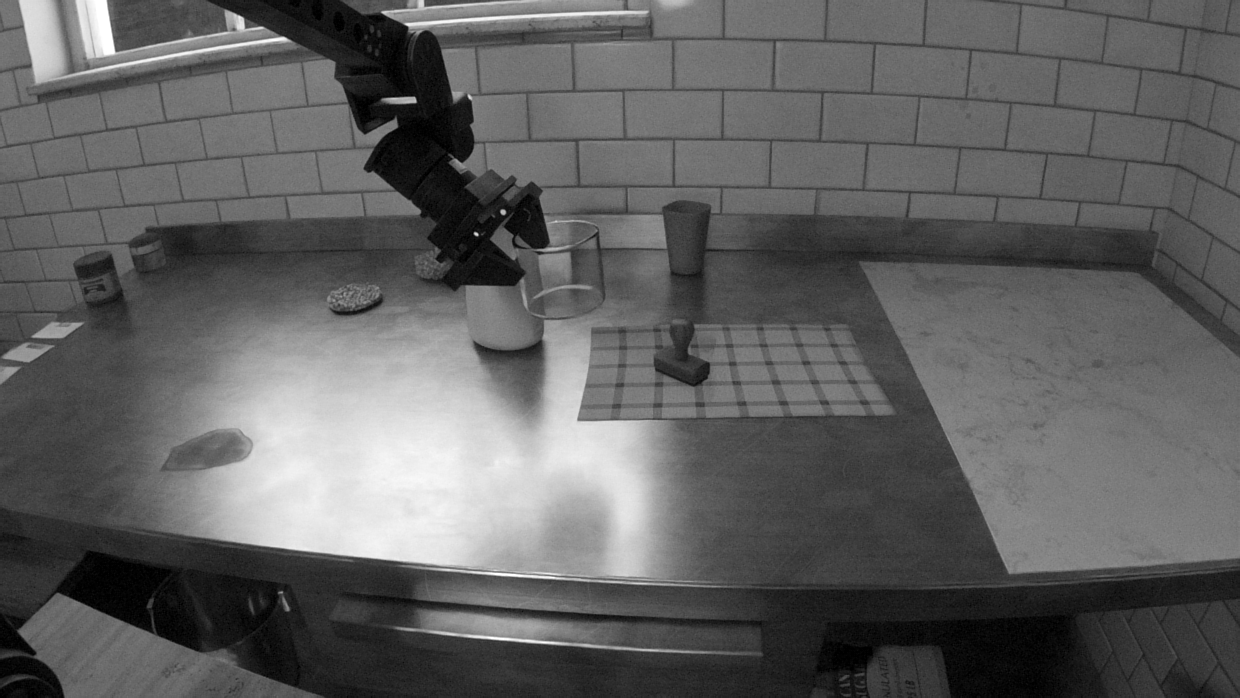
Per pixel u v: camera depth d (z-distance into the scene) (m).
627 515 0.619
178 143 1.197
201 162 1.211
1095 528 0.560
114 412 0.783
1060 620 1.293
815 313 0.962
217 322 1.002
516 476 0.672
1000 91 1.025
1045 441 0.678
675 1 1.023
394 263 1.182
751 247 1.175
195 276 1.179
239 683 0.453
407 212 1.221
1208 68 0.920
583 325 0.950
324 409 0.783
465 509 0.631
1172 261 1.064
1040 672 1.190
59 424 0.759
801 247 1.166
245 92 1.144
